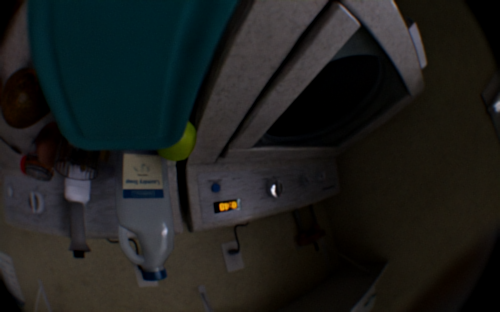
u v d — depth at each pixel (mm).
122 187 220
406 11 303
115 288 330
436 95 317
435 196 336
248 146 403
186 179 441
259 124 327
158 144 156
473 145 173
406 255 400
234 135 368
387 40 165
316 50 187
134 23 55
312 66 214
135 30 59
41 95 86
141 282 383
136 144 145
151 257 209
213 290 468
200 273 486
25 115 69
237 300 475
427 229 342
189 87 105
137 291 362
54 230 222
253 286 525
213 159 450
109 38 56
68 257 289
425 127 386
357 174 692
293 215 754
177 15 60
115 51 64
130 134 130
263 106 280
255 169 535
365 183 651
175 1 53
